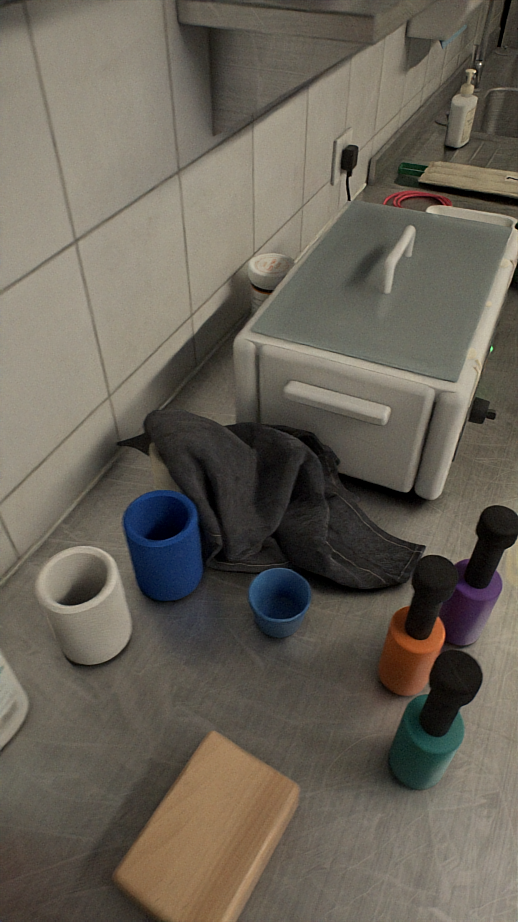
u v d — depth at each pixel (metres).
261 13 0.632
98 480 0.805
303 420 0.758
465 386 0.660
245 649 0.642
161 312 0.831
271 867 0.508
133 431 0.861
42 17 0.519
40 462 0.699
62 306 0.652
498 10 2.250
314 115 1.079
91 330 0.708
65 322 0.664
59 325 0.657
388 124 1.482
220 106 0.780
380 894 0.495
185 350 0.924
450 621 0.620
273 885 0.500
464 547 0.730
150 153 0.705
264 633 0.654
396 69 1.407
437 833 0.525
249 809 0.497
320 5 0.619
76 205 0.624
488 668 0.626
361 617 0.667
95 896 0.495
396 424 0.703
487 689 0.611
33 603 0.680
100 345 0.732
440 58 1.725
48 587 0.594
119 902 0.493
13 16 0.495
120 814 0.536
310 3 0.626
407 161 1.574
